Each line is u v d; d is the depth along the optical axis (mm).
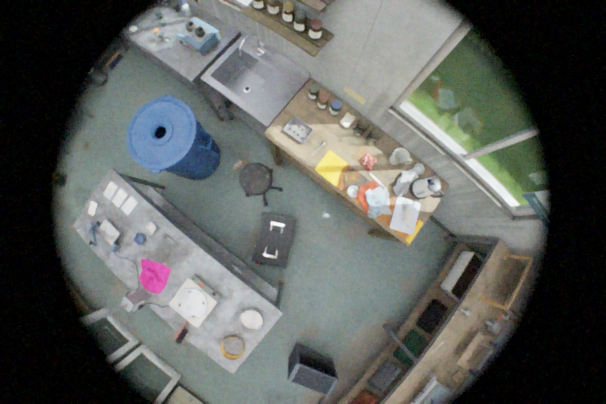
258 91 1864
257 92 1863
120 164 2645
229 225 2635
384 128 1824
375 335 2588
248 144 2719
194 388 2456
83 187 2602
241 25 1800
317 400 2498
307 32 1283
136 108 2710
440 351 1769
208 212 2638
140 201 1757
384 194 1802
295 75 1886
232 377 2489
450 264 2446
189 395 2349
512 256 1773
